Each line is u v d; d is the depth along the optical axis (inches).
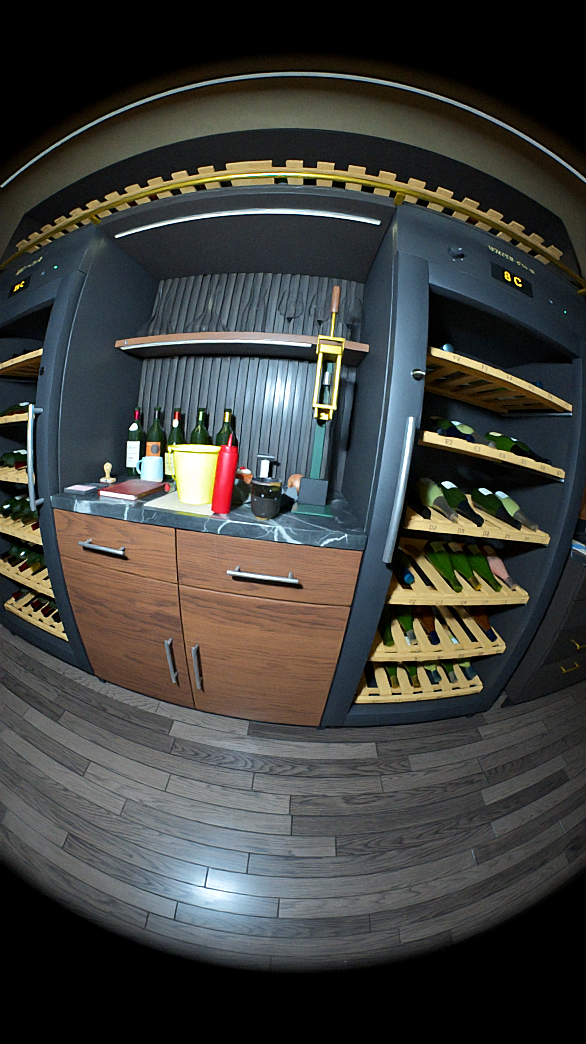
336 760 34.02
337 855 17.39
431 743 36.08
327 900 10.07
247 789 27.47
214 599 31.27
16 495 42.58
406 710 36.34
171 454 43.50
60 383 26.06
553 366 29.29
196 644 33.11
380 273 28.59
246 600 31.16
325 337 30.99
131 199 15.78
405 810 23.82
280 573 30.18
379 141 14.23
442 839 17.27
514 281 20.05
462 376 32.73
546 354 28.89
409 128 10.47
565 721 31.66
